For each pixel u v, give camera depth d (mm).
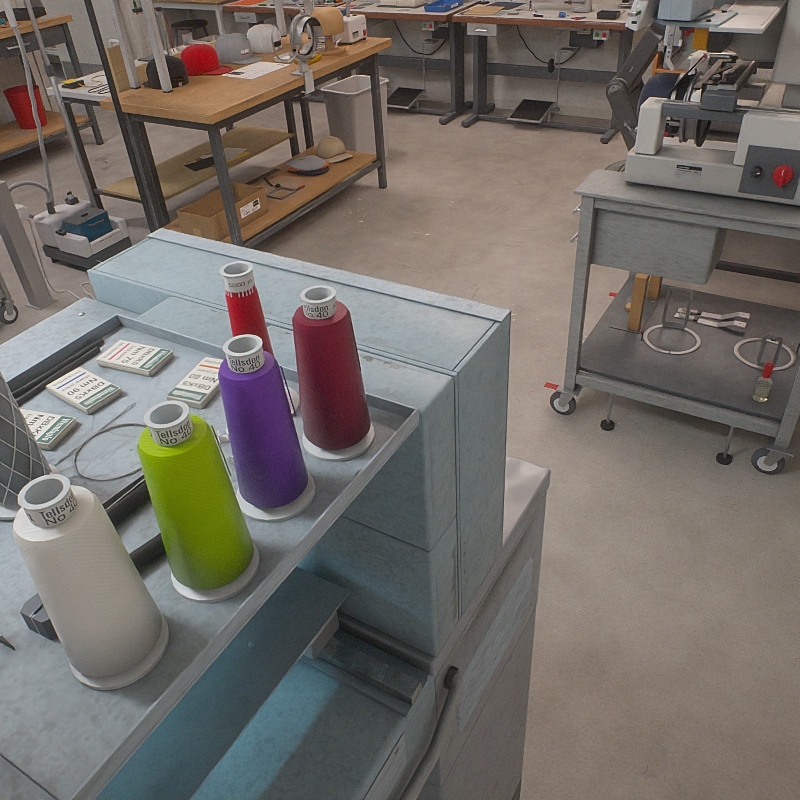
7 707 393
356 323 693
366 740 738
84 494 361
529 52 5443
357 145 4771
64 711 389
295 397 592
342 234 4093
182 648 415
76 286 3787
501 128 5393
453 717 829
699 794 1630
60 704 392
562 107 5530
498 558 894
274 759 728
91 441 570
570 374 2578
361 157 4492
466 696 932
